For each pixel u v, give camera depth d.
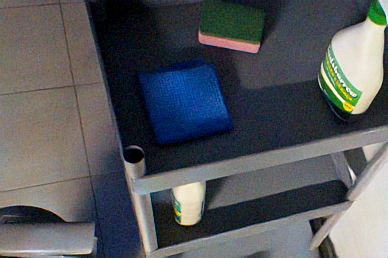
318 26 0.973
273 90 0.909
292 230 1.622
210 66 0.878
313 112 0.912
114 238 1.644
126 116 0.835
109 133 1.749
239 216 1.216
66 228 0.902
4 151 1.655
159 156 0.825
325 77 0.892
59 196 1.648
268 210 1.237
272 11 0.962
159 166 0.820
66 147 1.703
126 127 0.829
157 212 1.177
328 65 0.869
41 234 0.895
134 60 0.869
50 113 1.727
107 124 1.758
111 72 0.853
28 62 1.767
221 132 0.862
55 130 1.712
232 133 0.865
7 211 1.026
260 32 0.903
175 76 0.858
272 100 0.902
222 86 0.889
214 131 0.845
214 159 0.844
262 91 0.903
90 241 0.897
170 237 1.166
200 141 0.849
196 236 1.179
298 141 0.887
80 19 1.861
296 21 0.966
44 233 0.896
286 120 0.895
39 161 1.669
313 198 1.272
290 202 1.255
